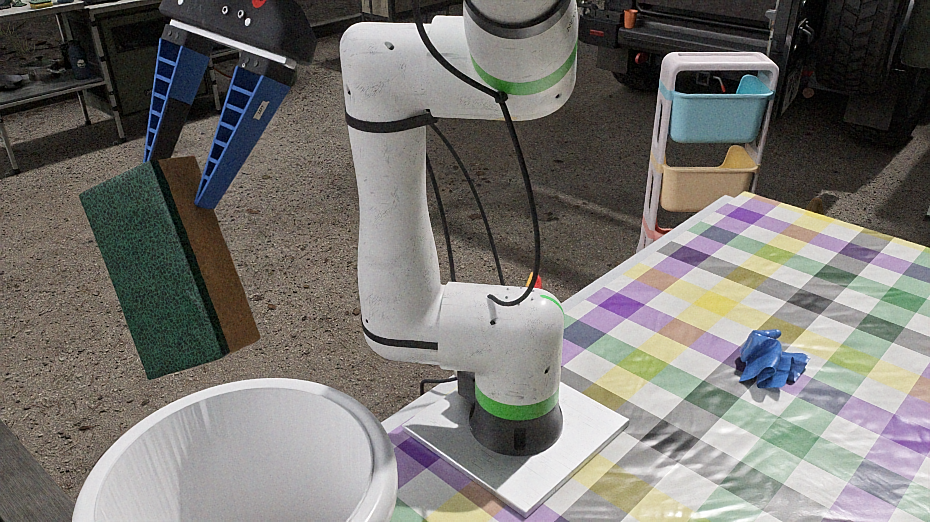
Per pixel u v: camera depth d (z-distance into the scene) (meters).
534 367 1.111
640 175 4.143
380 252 1.054
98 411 2.522
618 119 4.913
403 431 1.253
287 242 3.521
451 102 0.912
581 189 3.994
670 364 1.400
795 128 4.743
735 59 2.729
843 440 1.226
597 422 1.249
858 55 2.903
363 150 0.978
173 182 0.539
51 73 4.385
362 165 0.995
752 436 1.236
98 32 4.327
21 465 1.715
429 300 1.111
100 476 0.742
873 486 1.141
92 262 3.377
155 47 4.603
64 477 2.269
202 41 0.582
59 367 2.728
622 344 1.455
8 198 3.962
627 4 4.517
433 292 1.113
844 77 3.037
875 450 1.206
